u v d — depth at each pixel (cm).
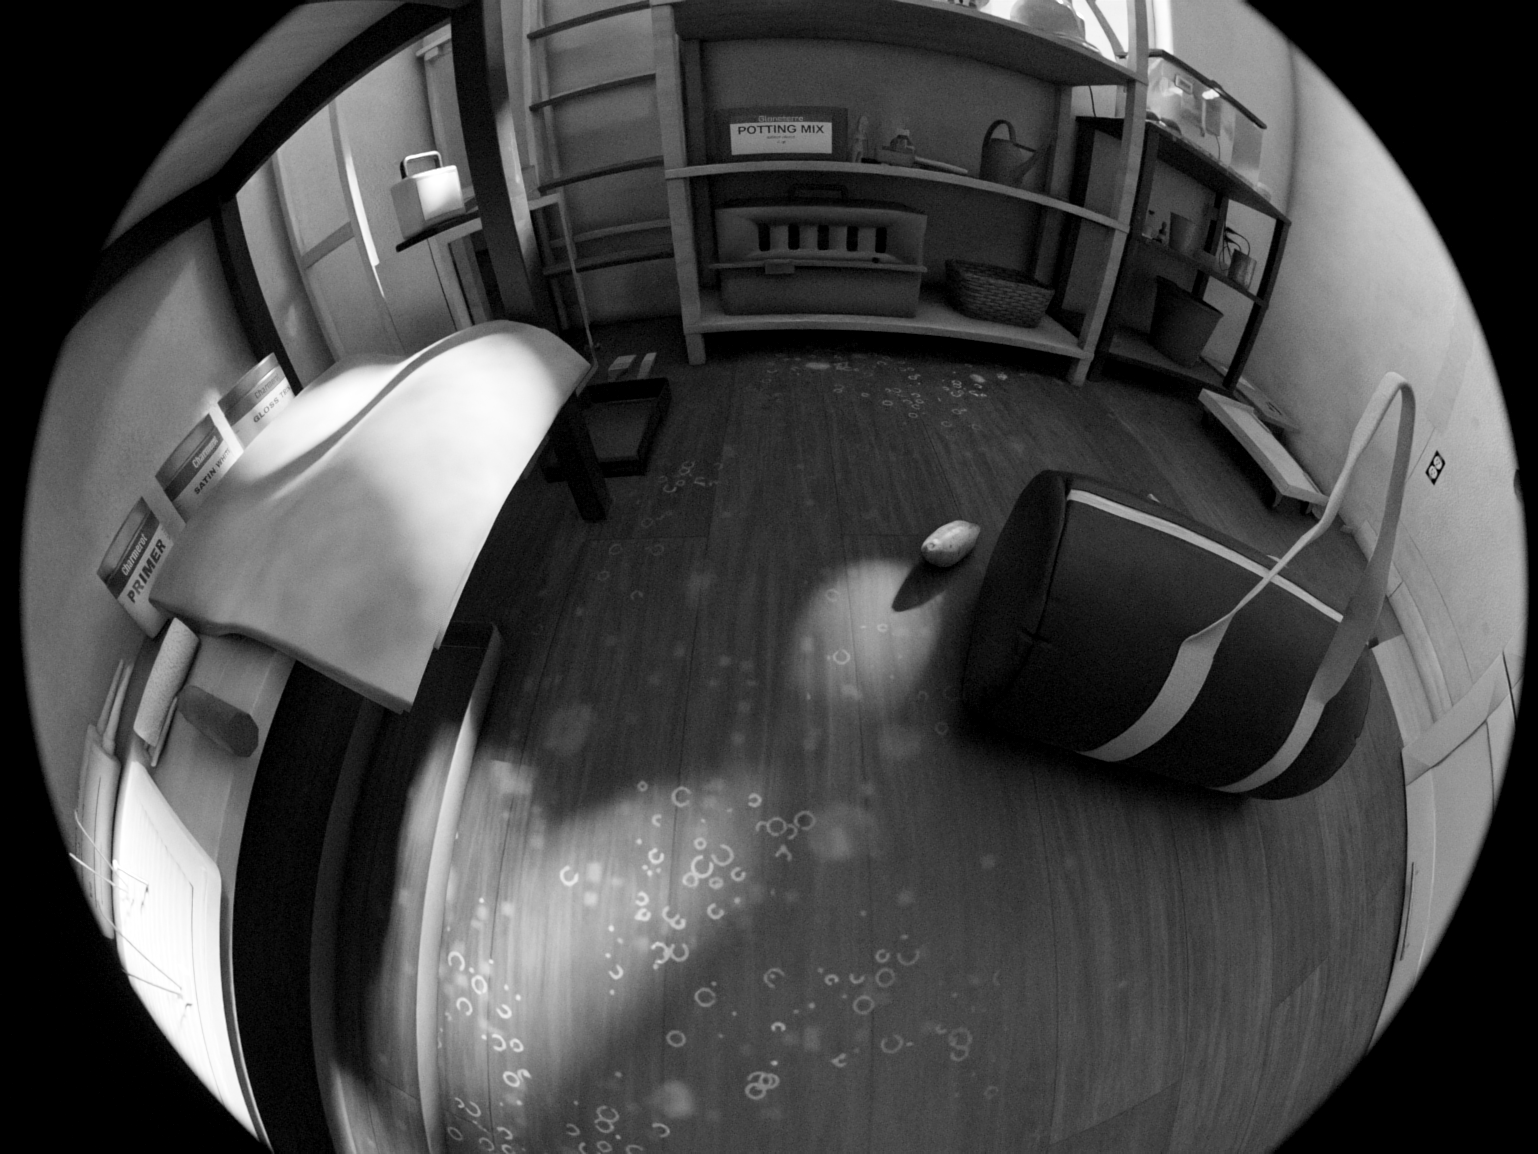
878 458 72.3
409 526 24.5
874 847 37.6
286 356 37.8
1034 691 31.7
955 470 70.4
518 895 34.0
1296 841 26.8
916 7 31.0
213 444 22.4
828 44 55.9
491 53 15.6
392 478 24.7
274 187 20.3
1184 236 60.1
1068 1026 23.4
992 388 89.3
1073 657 29.0
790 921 33.7
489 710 46.5
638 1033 26.5
